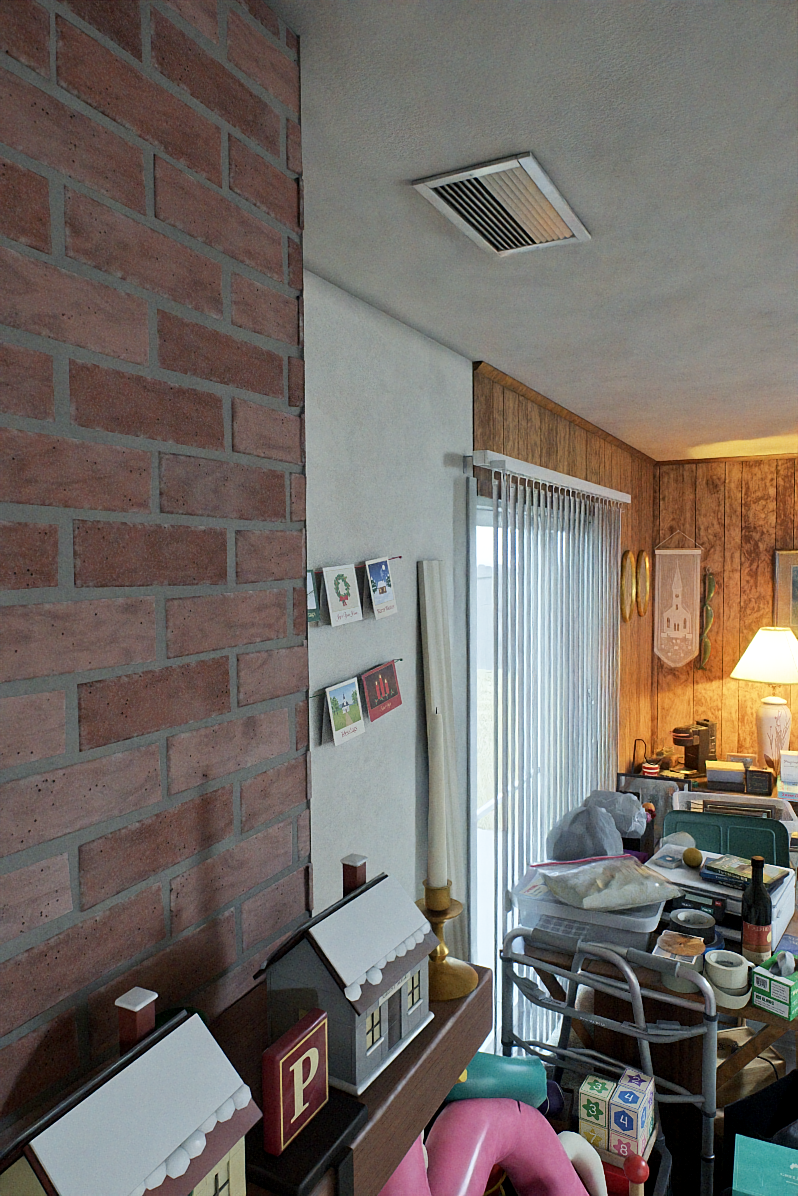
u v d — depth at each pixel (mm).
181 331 748
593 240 1502
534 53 939
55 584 630
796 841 3825
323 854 1744
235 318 816
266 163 854
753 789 4216
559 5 856
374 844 1946
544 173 1227
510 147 1157
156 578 725
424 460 2153
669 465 5021
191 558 765
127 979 700
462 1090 1511
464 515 2402
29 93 599
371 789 1928
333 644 1765
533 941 2070
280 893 904
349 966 690
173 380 742
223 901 814
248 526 844
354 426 1827
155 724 726
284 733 906
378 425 1926
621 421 3536
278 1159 588
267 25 852
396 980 718
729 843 2642
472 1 849
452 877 2199
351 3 851
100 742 670
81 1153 451
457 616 2369
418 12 866
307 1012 708
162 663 737
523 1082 1552
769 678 4325
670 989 2006
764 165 1213
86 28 646
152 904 727
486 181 1254
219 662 803
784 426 3698
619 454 4212
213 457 793
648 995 1932
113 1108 480
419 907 864
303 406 926
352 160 1192
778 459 4726
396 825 2047
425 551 2169
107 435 675
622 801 2660
